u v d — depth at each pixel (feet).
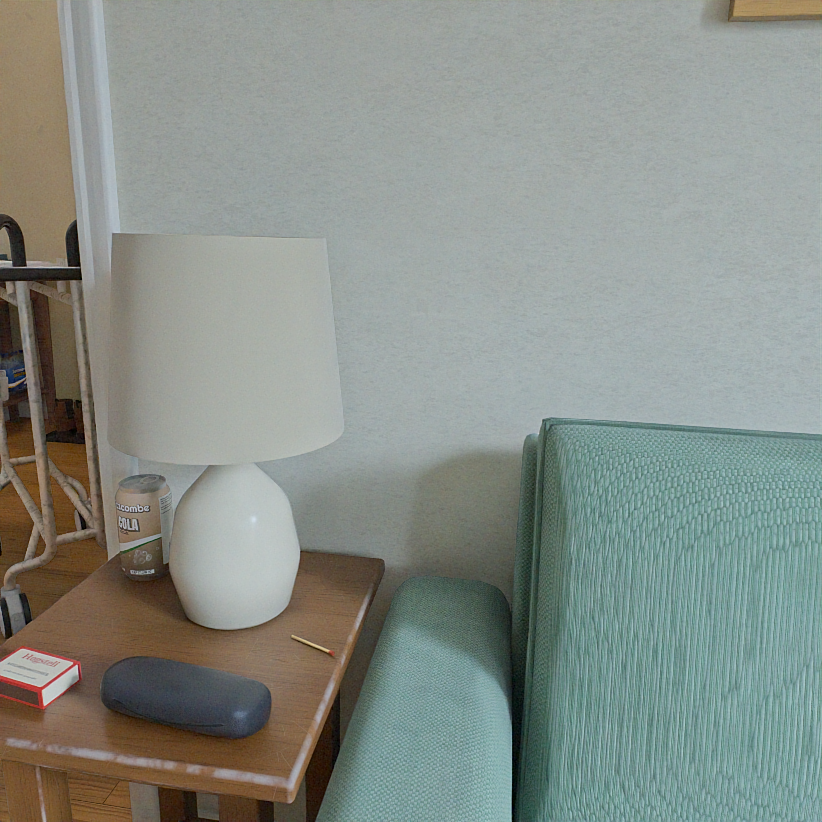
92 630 2.402
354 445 3.009
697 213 2.562
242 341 2.005
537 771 2.112
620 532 1.985
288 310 2.072
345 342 2.899
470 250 2.724
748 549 1.892
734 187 2.521
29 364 5.096
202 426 2.019
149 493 2.667
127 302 2.032
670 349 2.700
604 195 2.597
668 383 2.733
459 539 3.043
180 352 1.986
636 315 2.688
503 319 2.772
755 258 2.570
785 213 2.516
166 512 2.728
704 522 1.924
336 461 3.042
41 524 5.742
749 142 2.477
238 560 2.327
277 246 2.022
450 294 2.780
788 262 2.556
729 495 1.923
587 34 2.471
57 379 12.007
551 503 2.098
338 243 2.799
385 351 2.881
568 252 2.668
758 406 2.702
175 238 1.935
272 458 2.100
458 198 2.682
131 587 2.698
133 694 1.912
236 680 1.972
